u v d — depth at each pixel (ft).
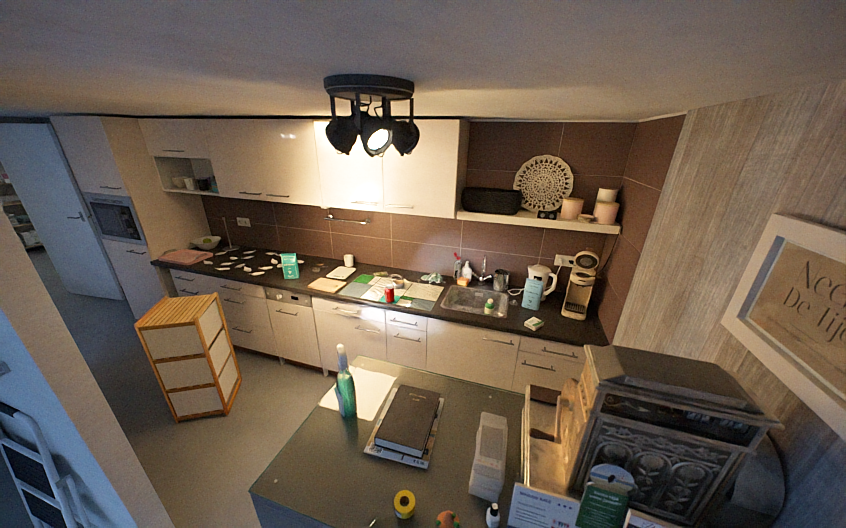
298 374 8.696
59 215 11.145
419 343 7.032
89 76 2.543
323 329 7.825
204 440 6.762
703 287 3.166
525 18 1.142
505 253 7.625
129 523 4.440
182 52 1.727
